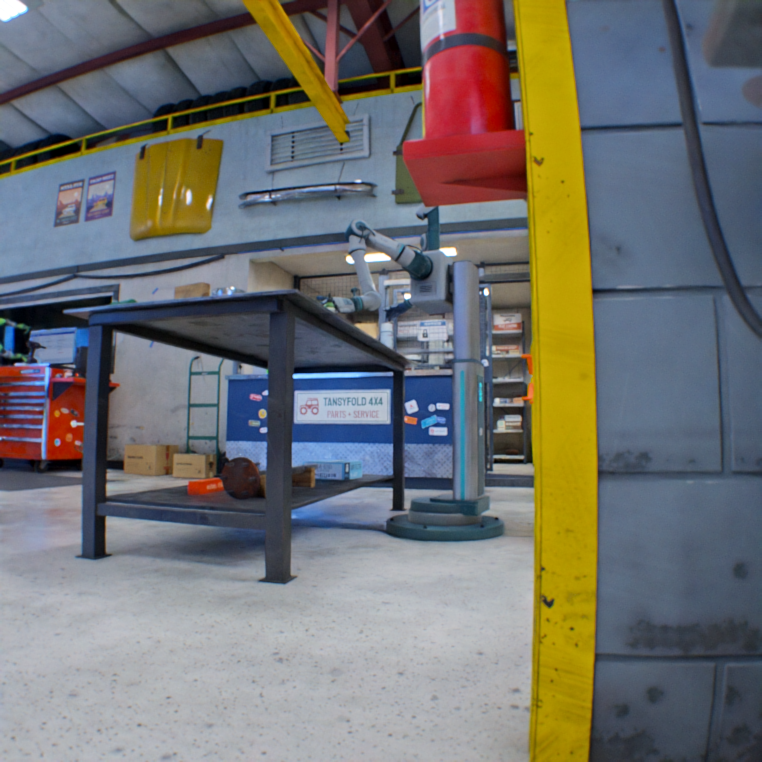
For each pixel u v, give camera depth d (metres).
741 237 0.550
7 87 6.422
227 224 5.761
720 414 0.544
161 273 5.906
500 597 1.436
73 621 1.152
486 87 0.687
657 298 0.570
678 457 0.551
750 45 0.165
